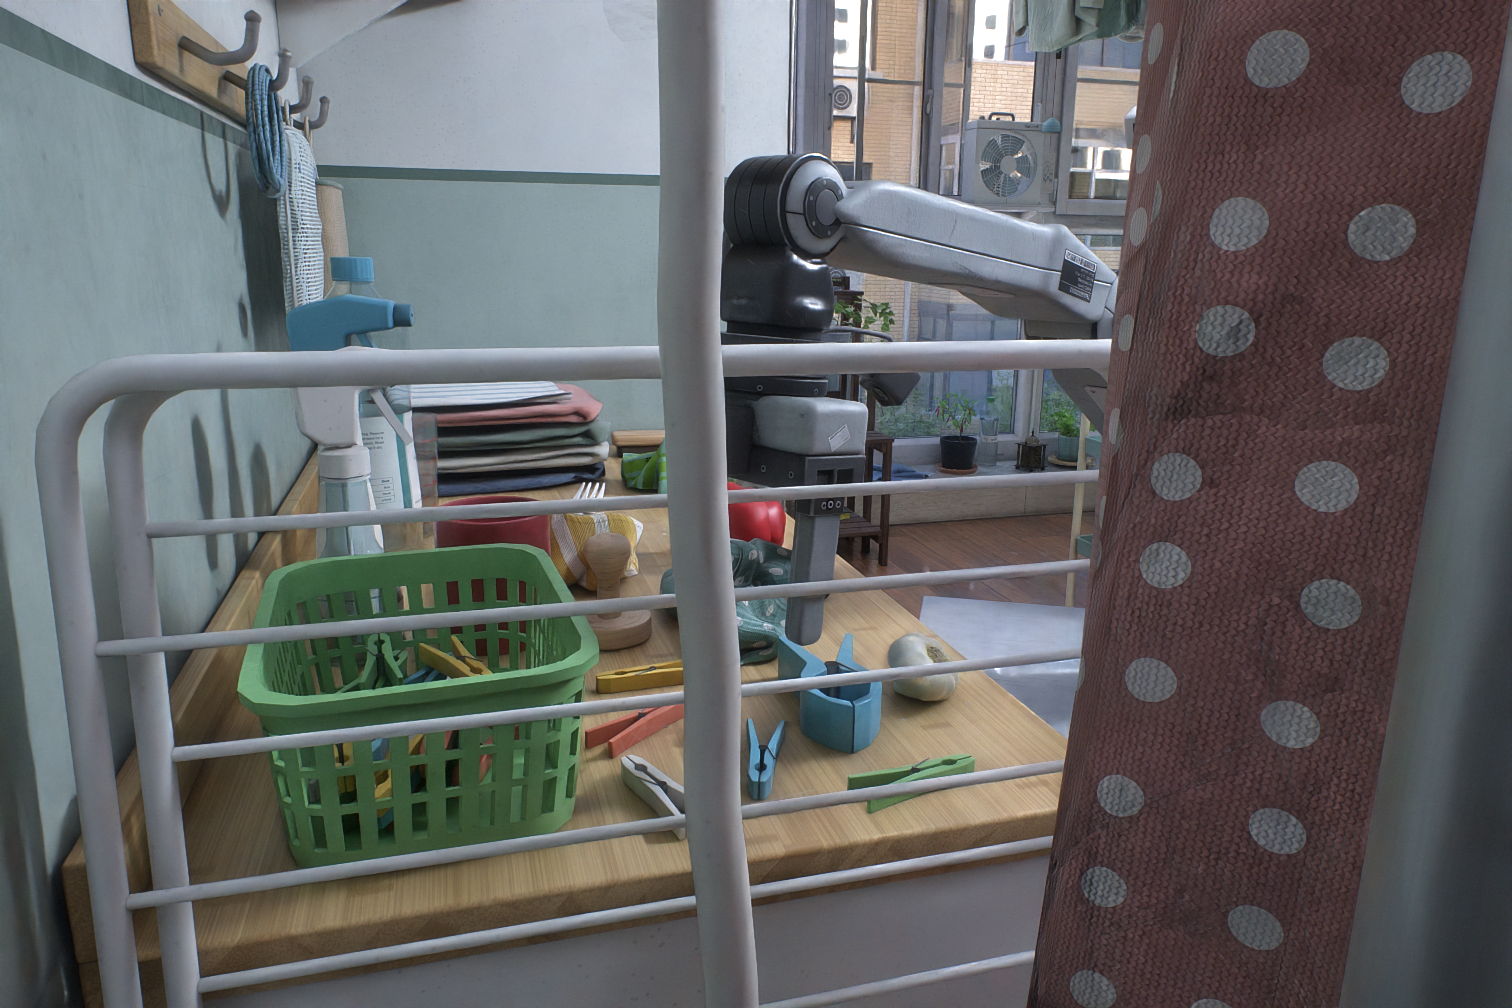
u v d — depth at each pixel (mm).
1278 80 185
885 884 530
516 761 576
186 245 683
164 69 613
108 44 545
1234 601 204
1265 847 210
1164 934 224
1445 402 97
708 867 374
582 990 494
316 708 439
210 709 599
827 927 526
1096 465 4544
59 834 420
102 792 383
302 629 397
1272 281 191
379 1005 466
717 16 313
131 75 583
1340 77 180
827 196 536
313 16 1152
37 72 445
